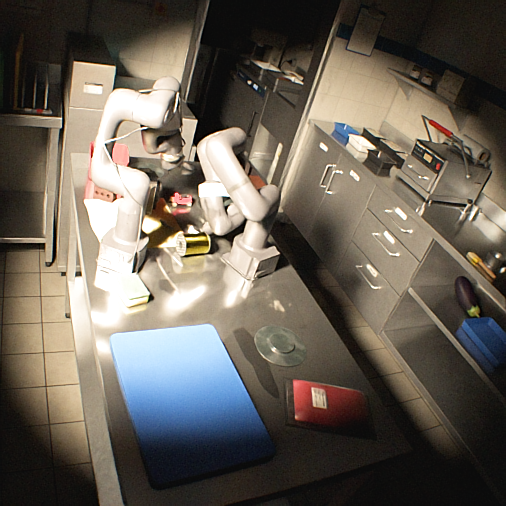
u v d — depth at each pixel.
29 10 2.149
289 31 4.714
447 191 2.519
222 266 1.455
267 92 3.791
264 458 0.920
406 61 3.183
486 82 2.603
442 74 2.916
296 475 0.916
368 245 2.687
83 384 1.699
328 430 1.037
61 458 1.670
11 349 2.012
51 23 2.233
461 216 2.491
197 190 1.827
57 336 2.161
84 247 1.338
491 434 2.135
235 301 1.333
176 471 0.838
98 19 2.311
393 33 2.999
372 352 2.725
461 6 2.726
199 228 1.600
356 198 2.782
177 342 1.118
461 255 2.054
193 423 0.940
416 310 2.612
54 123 2.038
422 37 3.056
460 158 2.526
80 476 1.635
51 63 2.353
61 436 1.746
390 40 3.027
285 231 3.642
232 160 1.230
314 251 3.514
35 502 1.500
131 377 0.991
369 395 1.165
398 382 2.565
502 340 2.238
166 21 2.452
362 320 2.963
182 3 2.418
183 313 1.231
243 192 1.247
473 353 2.082
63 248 2.383
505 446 2.088
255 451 0.923
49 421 1.783
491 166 2.607
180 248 1.431
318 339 1.295
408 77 2.985
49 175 2.208
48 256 2.495
